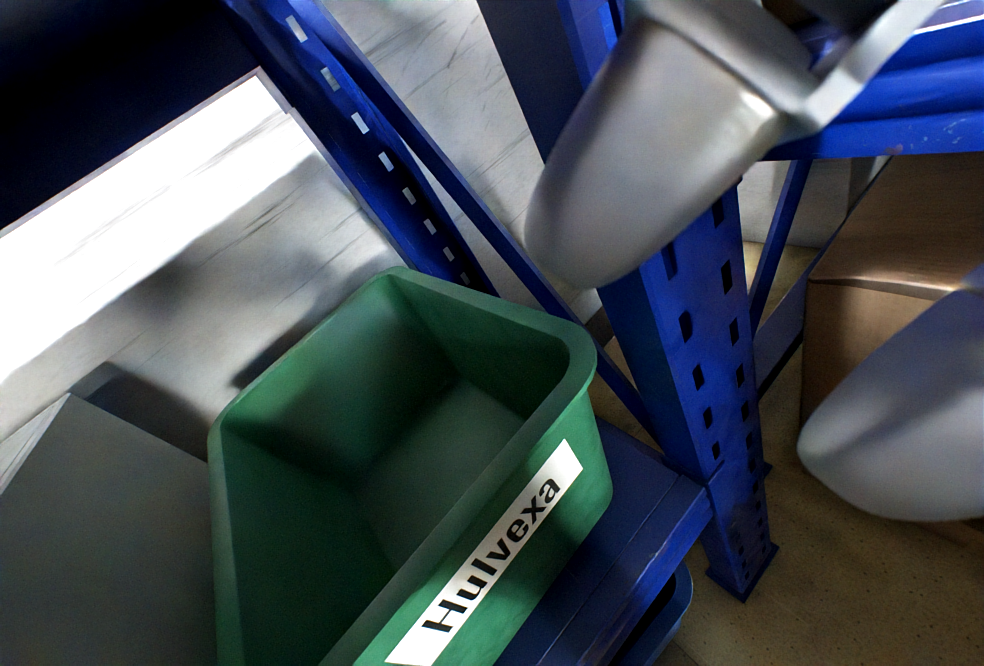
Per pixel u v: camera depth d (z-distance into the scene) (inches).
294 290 21.04
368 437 20.84
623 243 2.06
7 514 9.31
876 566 19.43
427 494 17.82
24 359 16.07
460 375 22.18
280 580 10.82
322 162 19.95
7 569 8.43
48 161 11.96
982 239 11.77
